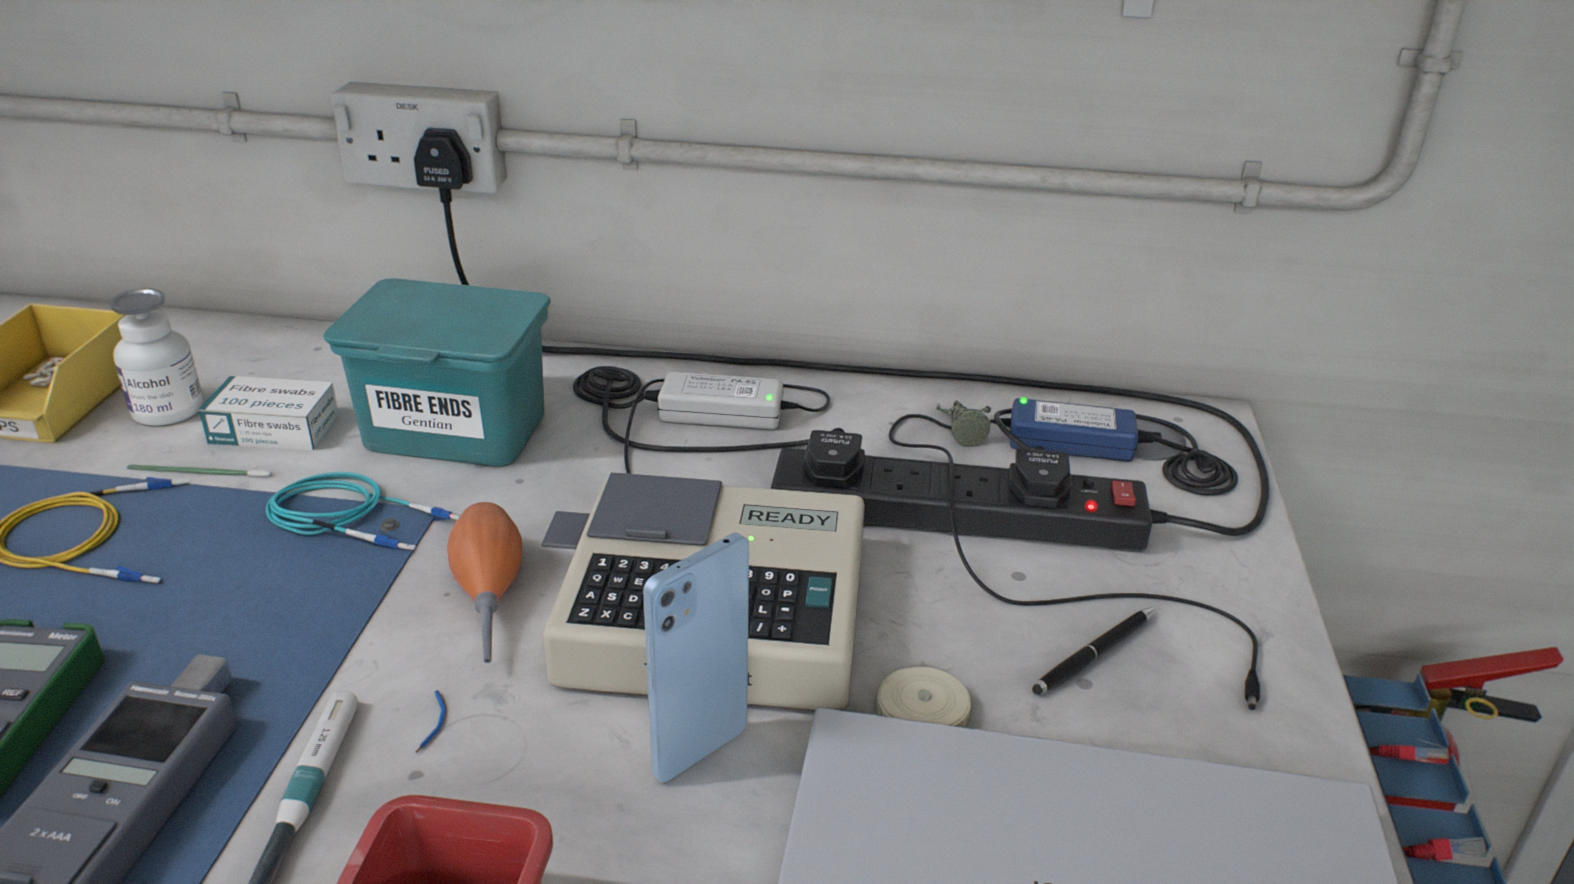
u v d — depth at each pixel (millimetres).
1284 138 1093
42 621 911
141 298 1109
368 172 1183
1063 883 699
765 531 933
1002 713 858
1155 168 1122
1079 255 1175
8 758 778
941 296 1216
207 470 1076
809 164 1139
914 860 710
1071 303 1201
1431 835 839
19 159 1272
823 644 832
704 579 740
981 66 1095
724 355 1276
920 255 1196
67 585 946
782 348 1269
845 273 1216
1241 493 1088
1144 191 1112
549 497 1059
